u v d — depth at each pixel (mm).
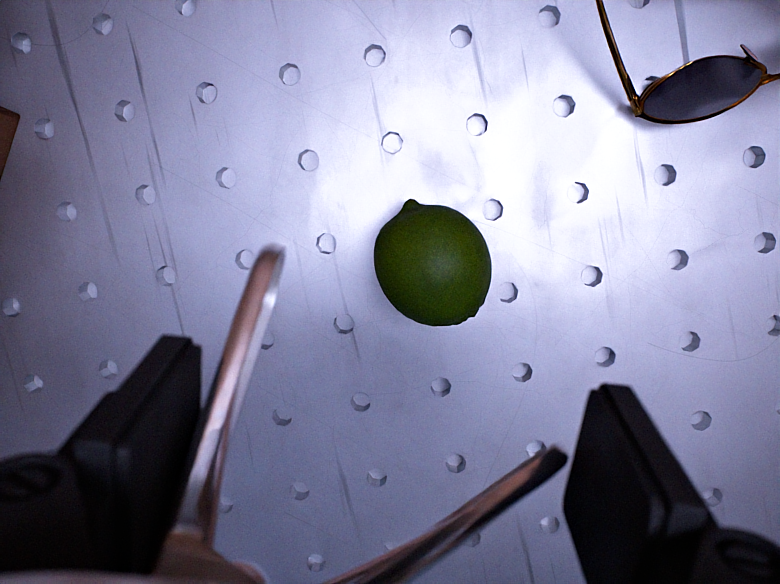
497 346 420
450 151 404
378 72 399
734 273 406
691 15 386
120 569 106
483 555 440
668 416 421
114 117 410
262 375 429
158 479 114
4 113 397
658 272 408
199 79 404
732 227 402
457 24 393
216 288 422
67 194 418
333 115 404
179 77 404
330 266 417
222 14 398
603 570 116
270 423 434
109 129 411
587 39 391
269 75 402
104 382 435
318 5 395
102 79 407
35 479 92
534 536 437
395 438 431
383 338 422
